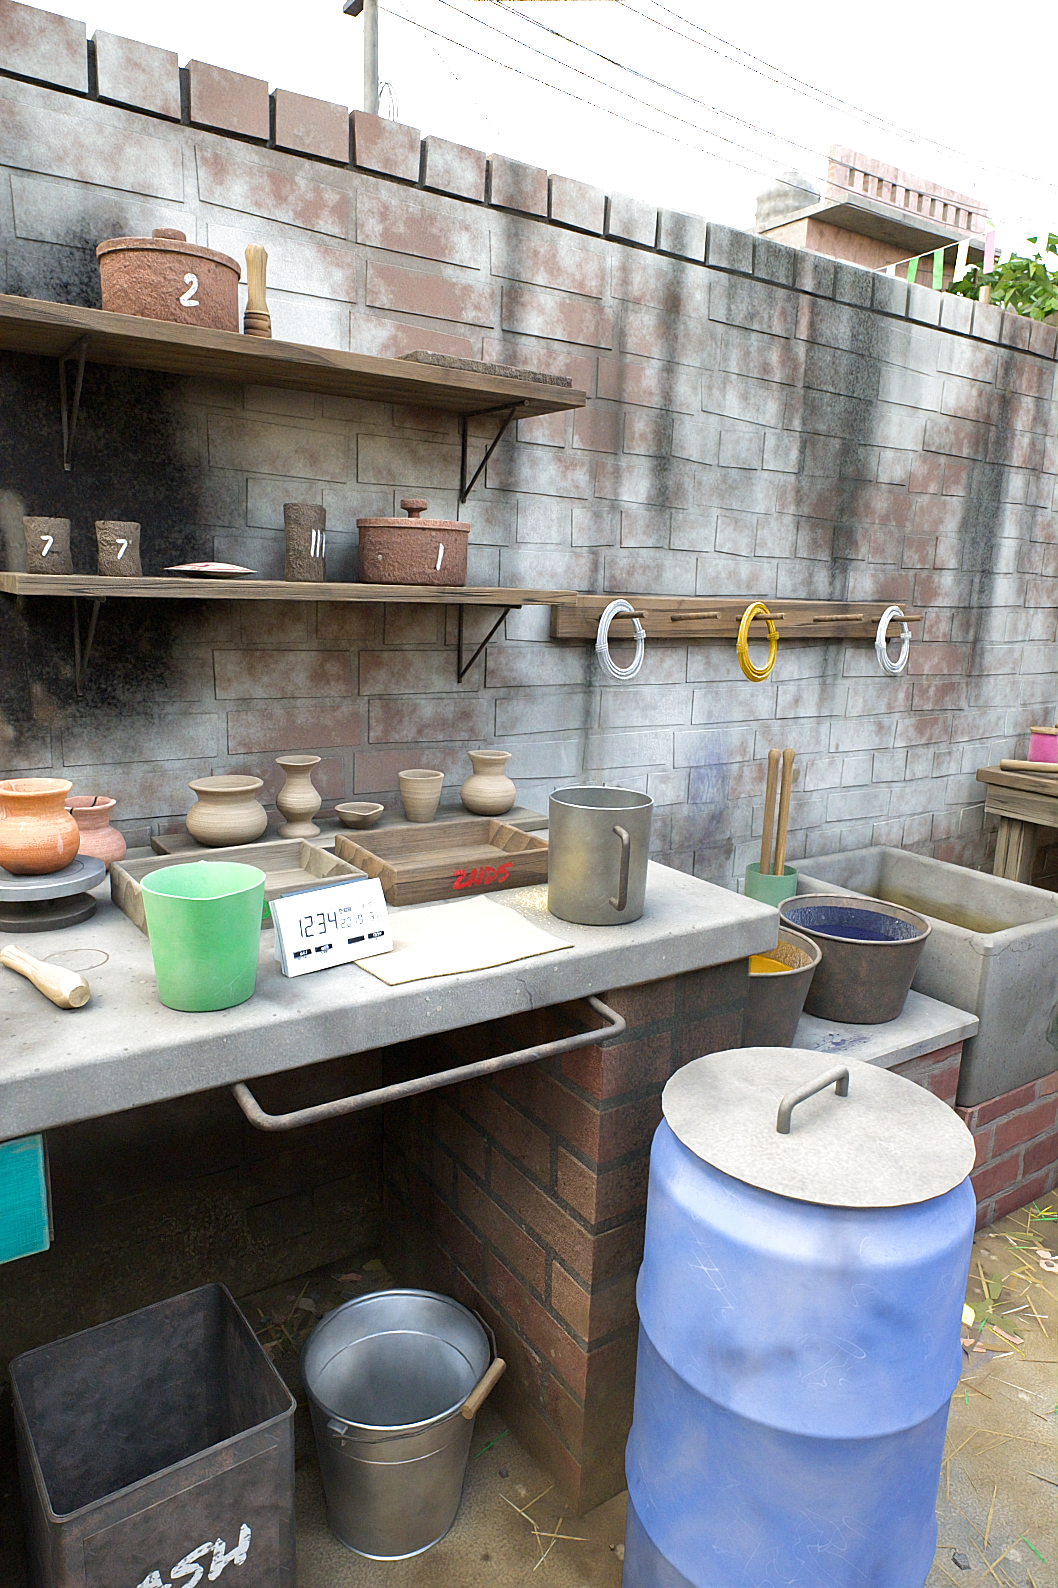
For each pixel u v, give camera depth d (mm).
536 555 1849
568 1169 1341
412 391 1523
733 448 2062
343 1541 1343
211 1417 1348
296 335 1537
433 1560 1330
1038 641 2821
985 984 1895
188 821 1456
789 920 1853
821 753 2399
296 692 1642
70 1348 1215
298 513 1436
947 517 2492
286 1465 1127
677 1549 1092
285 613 1609
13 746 1424
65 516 1405
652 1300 1111
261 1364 1208
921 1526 1066
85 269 1362
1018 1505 1442
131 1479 1295
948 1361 1036
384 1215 1862
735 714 2212
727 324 1990
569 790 1327
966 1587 1320
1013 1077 2014
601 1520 1395
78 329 1197
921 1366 998
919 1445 1025
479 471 1690
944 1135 1073
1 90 1278
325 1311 1770
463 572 1575
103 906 1255
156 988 1018
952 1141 1063
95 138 1342
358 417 1615
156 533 1476
